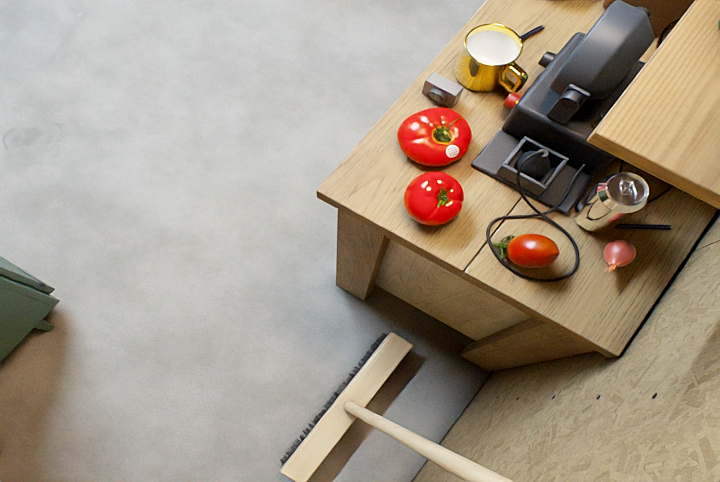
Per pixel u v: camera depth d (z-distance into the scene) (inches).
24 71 78.72
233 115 77.98
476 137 41.08
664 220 39.89
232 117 77.90
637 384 32.79
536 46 43.18
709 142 22.32
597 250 39.17
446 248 38.88
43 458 66.10
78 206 74.00
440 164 39.30
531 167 38.21
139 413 67.69
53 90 78.12
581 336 37.69
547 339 45.33
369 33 81.95
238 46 80.75
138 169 75.55
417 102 41.66
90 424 67.21
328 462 66.93
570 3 44.26
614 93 38.12
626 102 22.66
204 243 73.24
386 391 69.20
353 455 67.21
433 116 38.93
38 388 68.07
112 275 71.82
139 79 78.95
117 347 69.57
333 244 73.73
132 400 68.04
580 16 43.99
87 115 77.32
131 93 78.36
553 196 39.59
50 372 68.58
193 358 69.51
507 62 41.77
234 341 70.18
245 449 67.02
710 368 27.16
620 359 37.58
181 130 77.18
